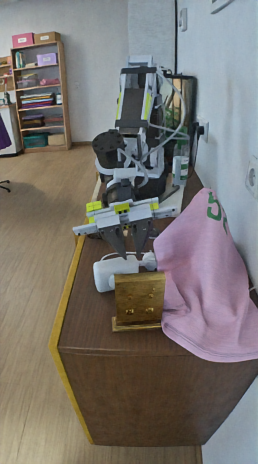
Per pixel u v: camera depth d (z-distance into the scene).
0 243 2.155
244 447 0.490
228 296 0.476
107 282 0.541
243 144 0.604
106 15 3.435
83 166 3.678
